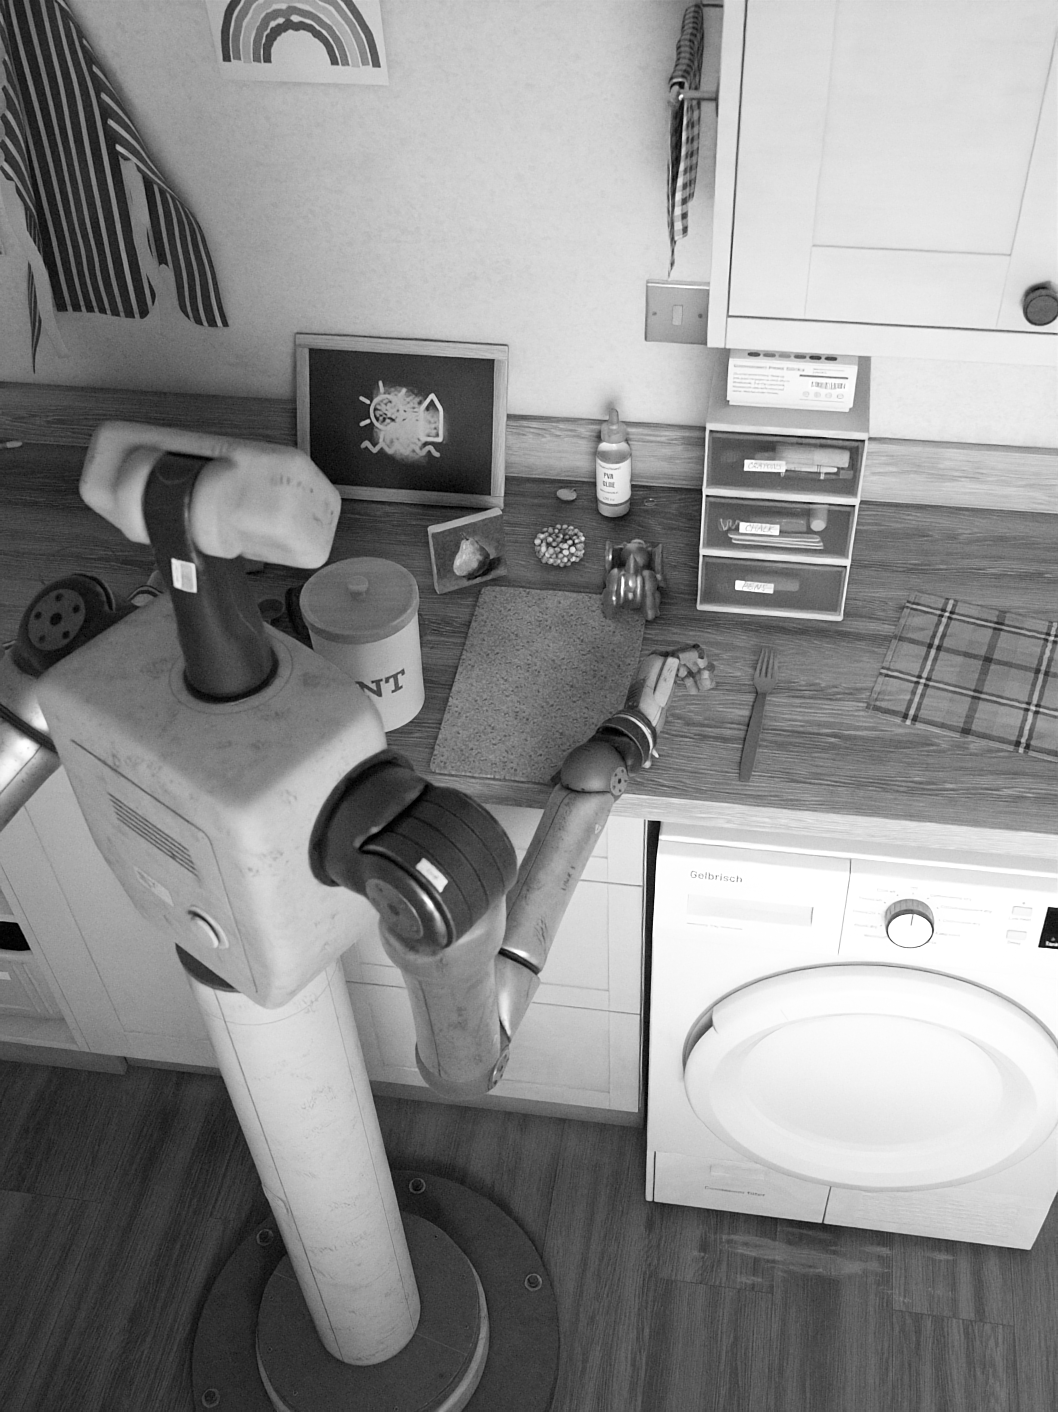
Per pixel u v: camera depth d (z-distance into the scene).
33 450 2.191
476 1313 2.063
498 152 1.795
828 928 1.737
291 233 1.916
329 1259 1.776
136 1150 2.409
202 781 1.138
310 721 1.179
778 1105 2.009
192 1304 2.229
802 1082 1.953
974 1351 2.150
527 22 1.679
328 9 1.685
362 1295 1.863
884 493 2.046
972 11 1.292
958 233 1.438
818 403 1.694
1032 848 1.650
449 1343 2.035
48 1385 2.151
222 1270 2.215
